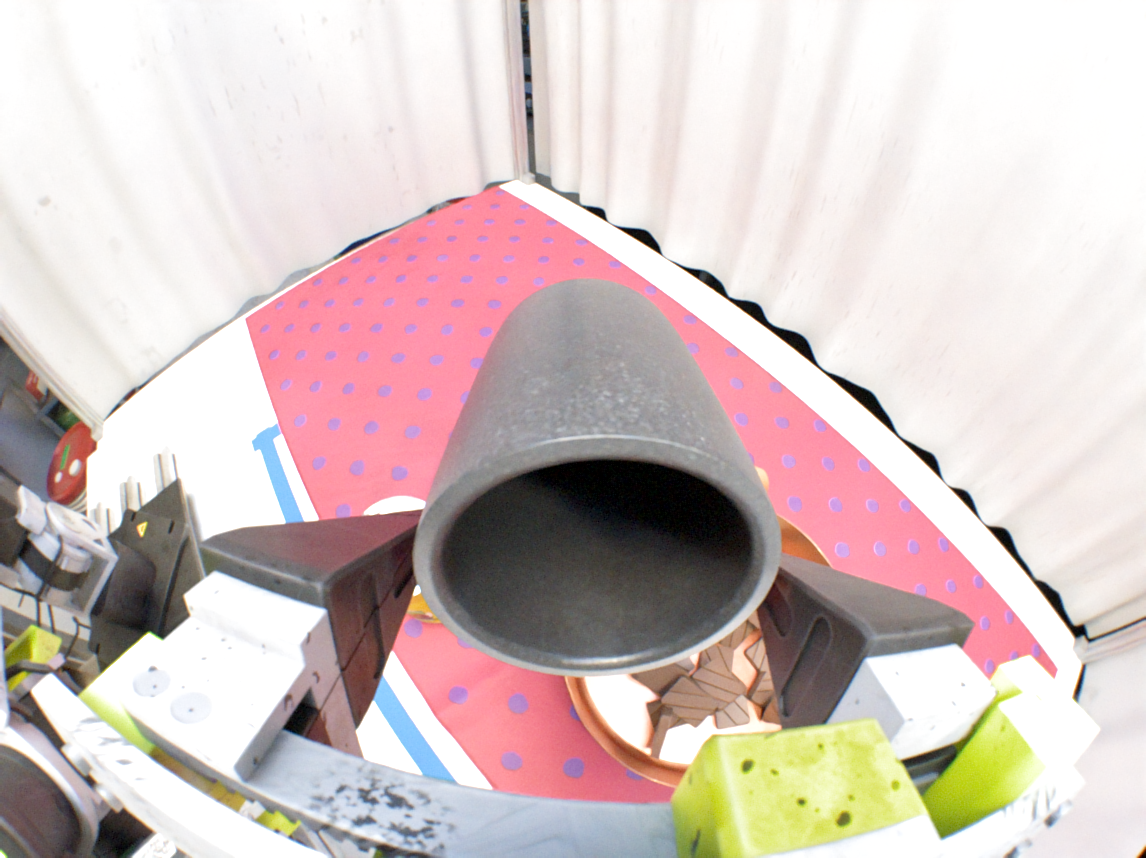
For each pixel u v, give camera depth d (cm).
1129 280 14.4
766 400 48.1
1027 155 19.0
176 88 30.8
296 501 41.5
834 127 32.9
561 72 56.3
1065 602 29.6
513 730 30.2
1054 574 30.5
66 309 35.4
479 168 71.7
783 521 35.6
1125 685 15.4
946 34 18.0
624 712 30.8
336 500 41.6
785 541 36.6
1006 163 21.4
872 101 28.7
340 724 5.6
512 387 8.8
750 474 7.3
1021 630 29.6
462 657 33.6
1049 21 9.6
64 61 16.0
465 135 64.8
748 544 8.5
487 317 55.7
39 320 32.1
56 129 21.1
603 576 12.7
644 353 9.6
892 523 39.0
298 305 59.0
